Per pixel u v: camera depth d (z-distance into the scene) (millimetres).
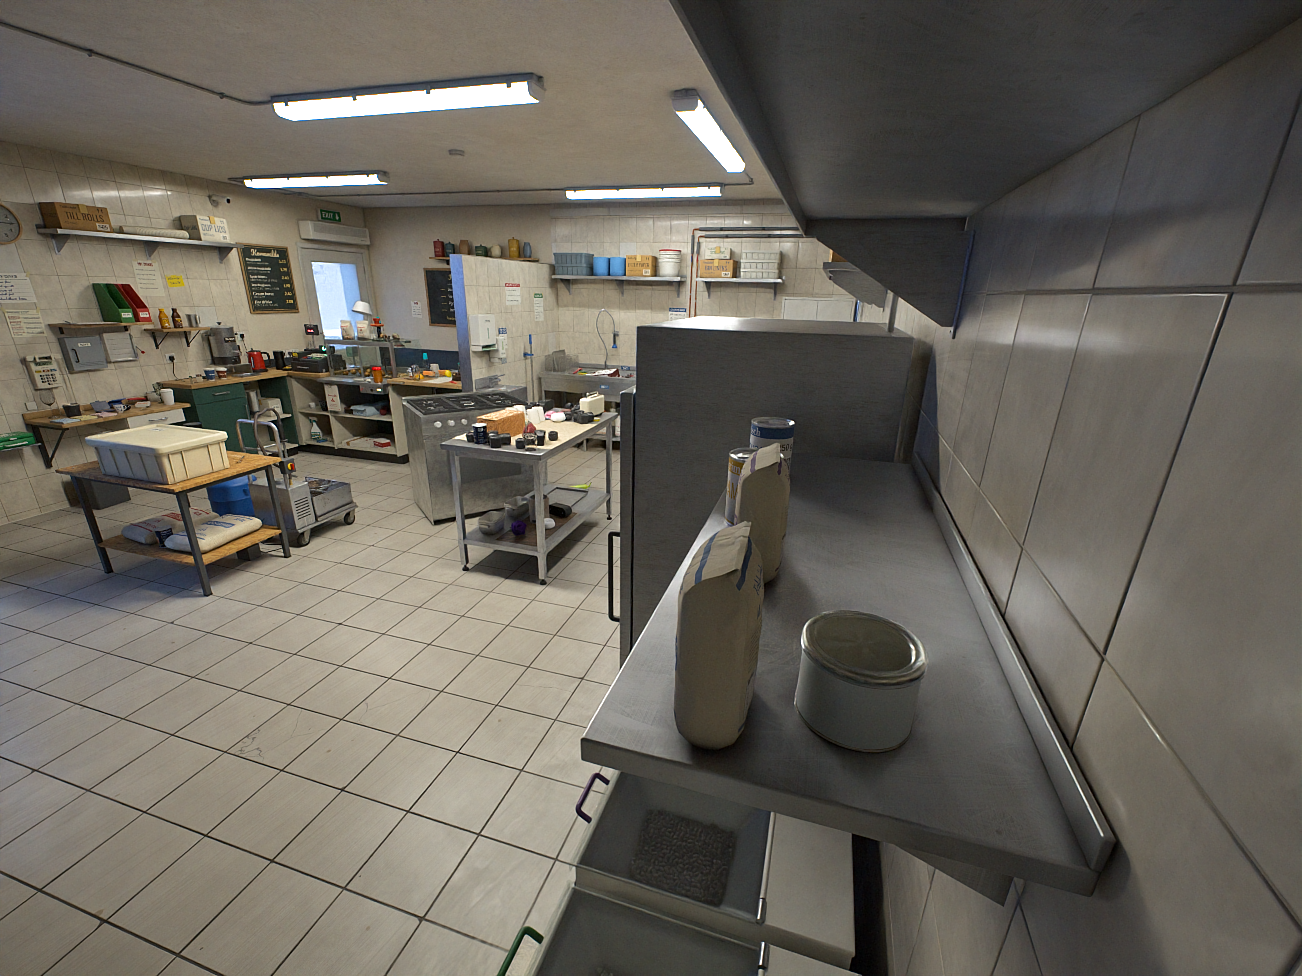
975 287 939
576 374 6529
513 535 3833
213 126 3607
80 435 4784
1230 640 294
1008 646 564
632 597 1728
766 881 1031
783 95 434
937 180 734
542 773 2257
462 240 6861
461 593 3564
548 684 2764
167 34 2268
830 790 429
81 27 2223
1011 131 512
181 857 1894
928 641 618
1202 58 351
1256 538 286
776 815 1165
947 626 647
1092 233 521
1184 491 346
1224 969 272
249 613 3295
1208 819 294
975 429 830
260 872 1854
